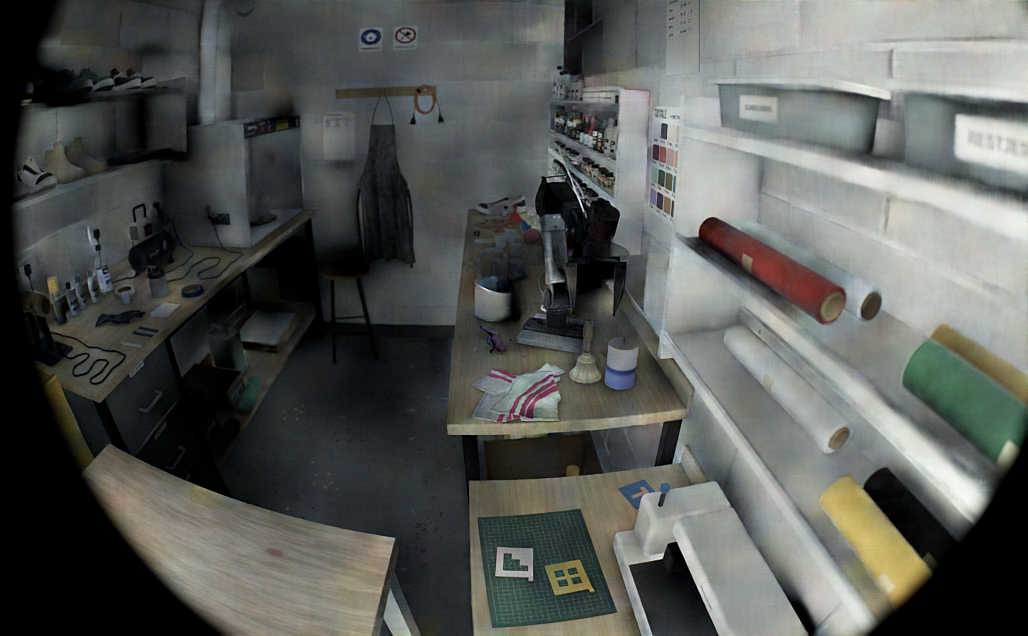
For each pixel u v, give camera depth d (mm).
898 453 390
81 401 799
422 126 2905
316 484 1707
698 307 831
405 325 3171
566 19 2771
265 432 1978
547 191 1357
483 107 2925
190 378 1831
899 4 416
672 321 831
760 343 688
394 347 3044
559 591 673
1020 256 267
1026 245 259
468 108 2915
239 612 468
